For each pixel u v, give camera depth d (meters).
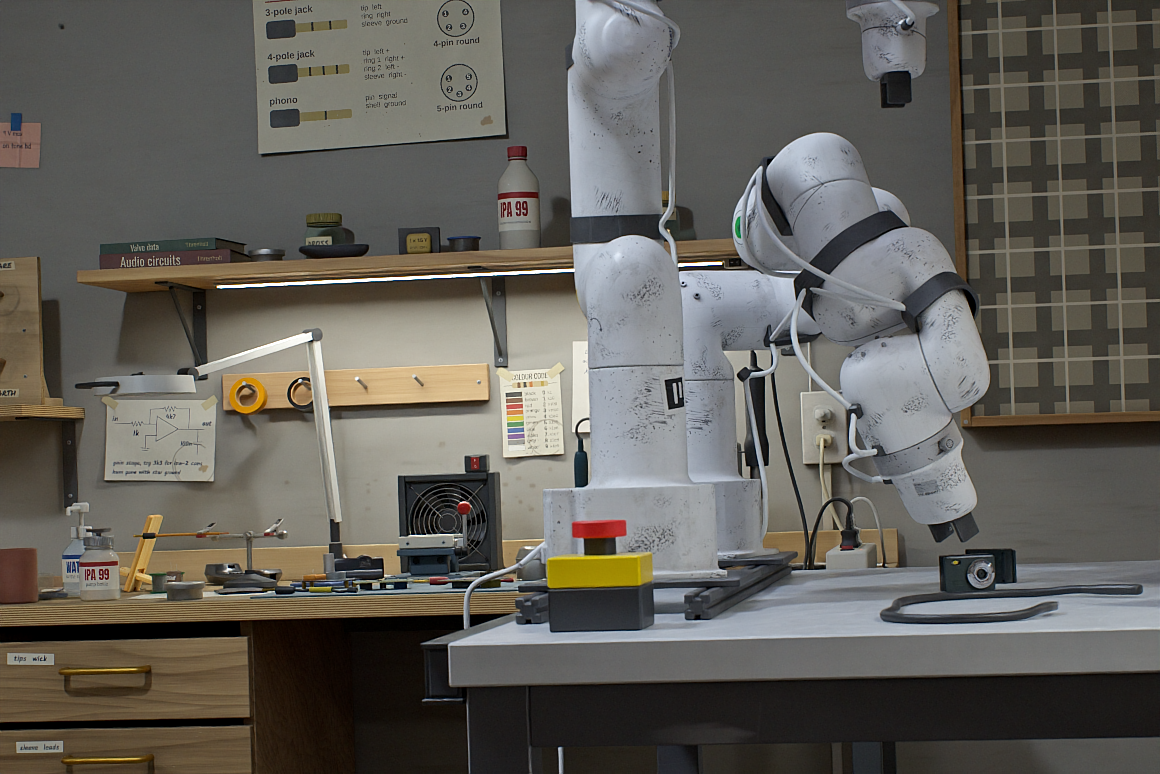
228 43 4.207
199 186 4.208
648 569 1.842
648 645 1.710
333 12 4.178
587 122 2.180
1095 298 3.906
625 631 1.796
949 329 2.096
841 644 1.688
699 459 2.440
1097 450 3.962
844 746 4.013
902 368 2.096
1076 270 3.912
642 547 2.016
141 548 3.892
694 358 2.442
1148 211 3.897
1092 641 1.661
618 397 2.046
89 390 4.230
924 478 2.123
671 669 1.707
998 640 1.671
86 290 4.235
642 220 2.170
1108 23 3.914
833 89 4.044
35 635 3.830
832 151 2.208
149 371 4.214
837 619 1.847
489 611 3.481
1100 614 1.800
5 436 4.251
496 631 1.847
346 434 4.157
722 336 2.461
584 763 4.079
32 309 4.095
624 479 2.042
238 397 4.138
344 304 4.163
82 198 4.241
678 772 2.666
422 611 3.496
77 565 3.841
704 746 4.049
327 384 4.145
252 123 4.197
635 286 2.043
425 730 4.122
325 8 4.180
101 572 3.630
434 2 4.151
